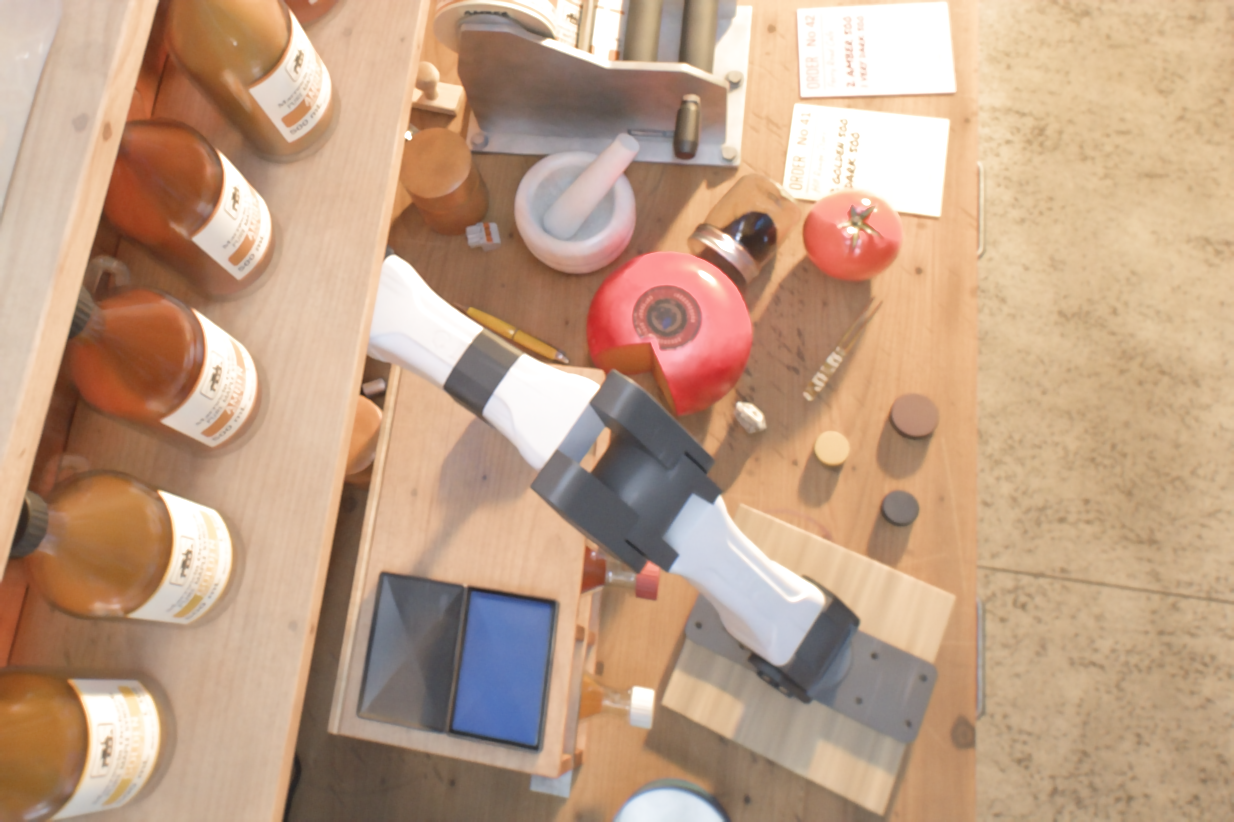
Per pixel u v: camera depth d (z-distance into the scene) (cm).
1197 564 178.0
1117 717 173.3
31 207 43.6
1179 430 185.1
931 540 106.4
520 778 107.1
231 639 71.9
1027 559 183.5
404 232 129.7
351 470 109.7
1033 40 213.5
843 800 100.7
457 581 94.3
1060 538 183.5
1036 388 192.1
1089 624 178.4
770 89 125.9
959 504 107.0
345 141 82.8
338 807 109.8
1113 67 208.4
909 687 100.5
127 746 63.7
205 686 71.2
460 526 95.9
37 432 41.8
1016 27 215.2
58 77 45.5
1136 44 208.9
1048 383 192.0
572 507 72.3
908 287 115.1
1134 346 191.0
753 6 130.0
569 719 97.8
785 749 101.8
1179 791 168.3
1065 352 193.1
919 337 113.1
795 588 88.5
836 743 101.1
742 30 128.3
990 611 182.0
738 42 127.9
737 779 103.1
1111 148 203.4
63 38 46.1
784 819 101.2
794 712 102.6
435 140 120.2
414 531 96.6
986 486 188.6
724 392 108.7
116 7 46.1
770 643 88.6
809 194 120.5
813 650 91.6
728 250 113.2
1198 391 186.5
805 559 106.9
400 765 109.9
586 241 115.4
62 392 78.7
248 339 79.0
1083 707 174.7
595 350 109.6
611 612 110.5
